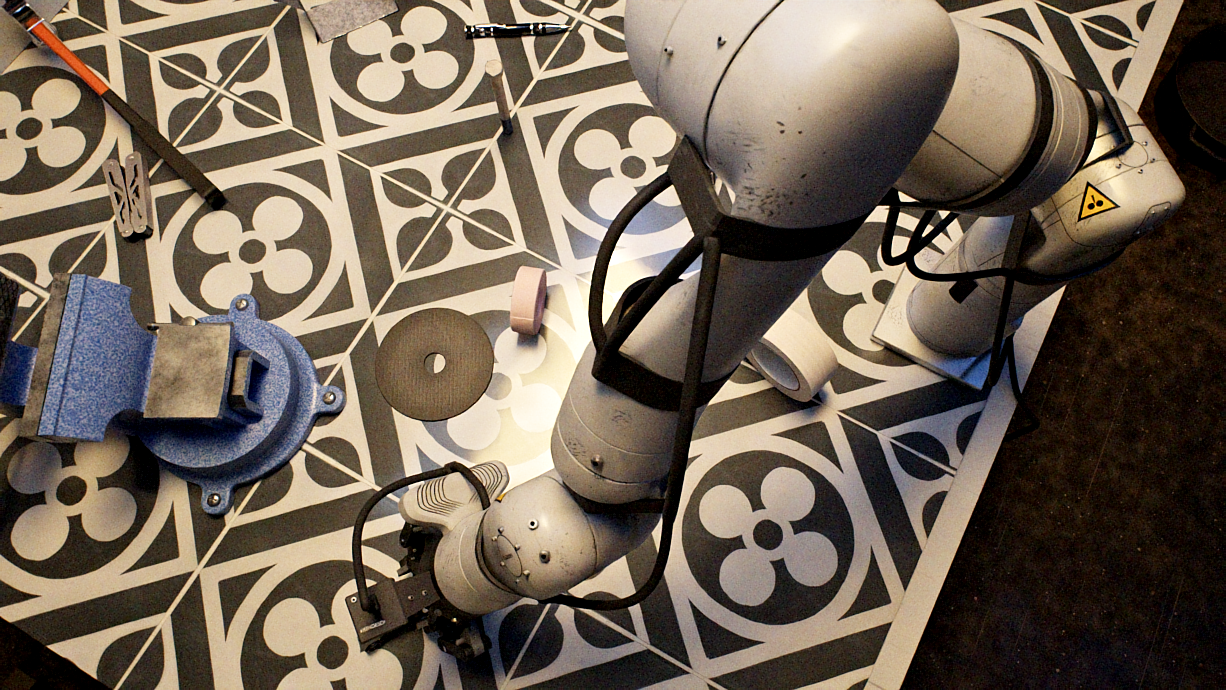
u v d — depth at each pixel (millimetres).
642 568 808
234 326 801
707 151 293
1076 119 436
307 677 774
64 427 669
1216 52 1964
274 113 958
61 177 929
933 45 258
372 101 965
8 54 965
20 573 798
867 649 789
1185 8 2039
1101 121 573
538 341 878
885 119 266
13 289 716
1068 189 582
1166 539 1643
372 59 983
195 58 979
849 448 848
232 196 925
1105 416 1718
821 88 251
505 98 893
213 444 785
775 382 853
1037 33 1009
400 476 832
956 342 831
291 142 947
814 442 849
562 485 492
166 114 956
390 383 859
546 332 881
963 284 744
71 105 957
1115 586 1614
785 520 825
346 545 811
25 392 747
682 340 345
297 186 930
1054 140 417
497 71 843
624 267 906
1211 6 2042
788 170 269
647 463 419
